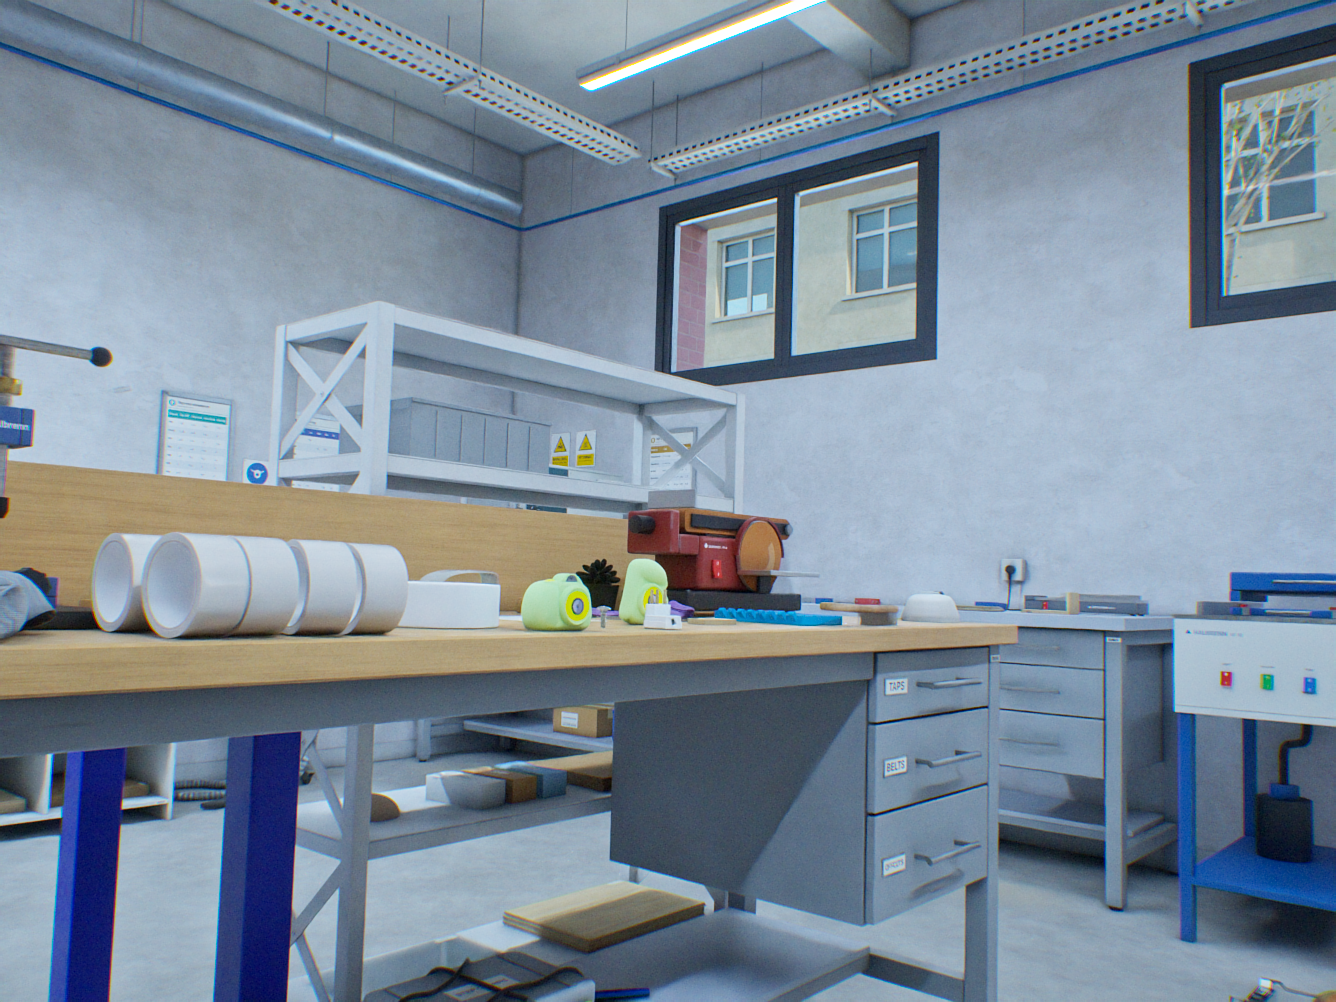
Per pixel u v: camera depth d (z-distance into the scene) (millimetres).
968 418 4485
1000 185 4470
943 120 4664
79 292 4555
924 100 4732
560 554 2198
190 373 4907
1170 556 3930
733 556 2212
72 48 4250
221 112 4765
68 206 4530
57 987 2146
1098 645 3413
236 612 972
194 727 958
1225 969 2830
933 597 2224
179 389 4867
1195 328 3933
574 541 2229
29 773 3936
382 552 1113
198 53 4973
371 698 1097
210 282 4989
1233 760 3747
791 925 2451
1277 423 3736
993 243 4471
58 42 4209
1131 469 4043
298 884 3345
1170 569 3927
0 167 4340
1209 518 3854
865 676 1836
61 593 1482
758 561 2257
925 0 4651
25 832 3893
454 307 6059
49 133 4482
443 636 1128
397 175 5450
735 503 2705
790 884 1937
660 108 5771
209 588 944
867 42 4586
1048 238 4319
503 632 1252
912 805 1950
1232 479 3815
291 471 2077
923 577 4565
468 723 5789
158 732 934
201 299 4955
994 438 4404
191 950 2737
